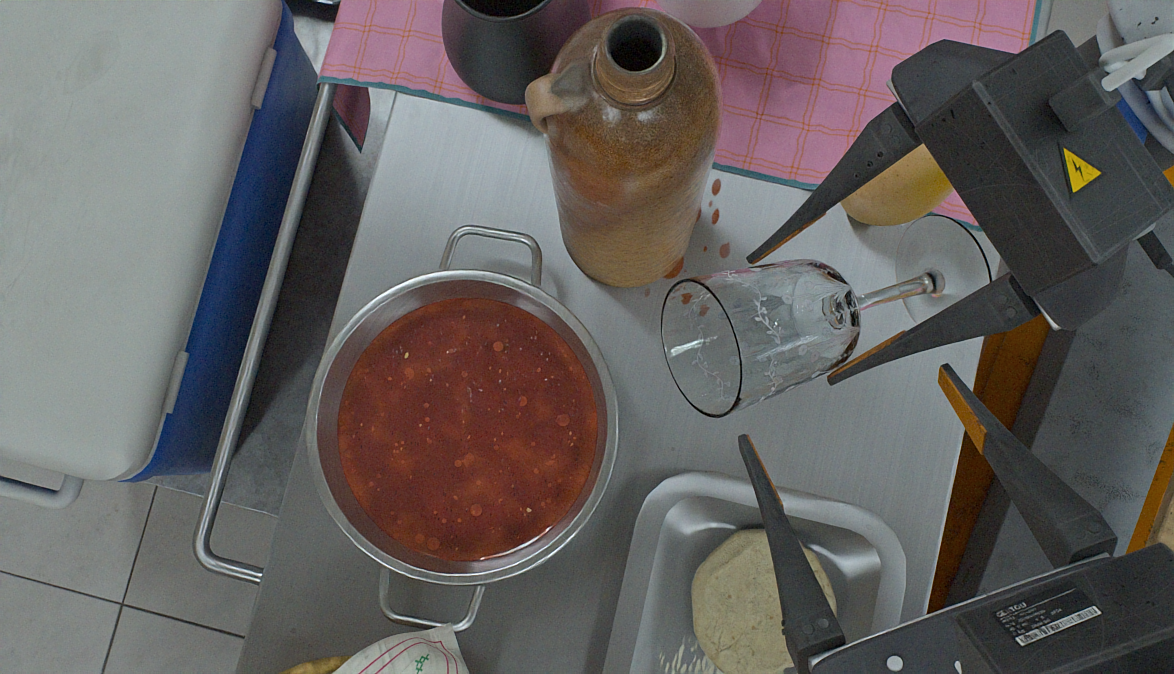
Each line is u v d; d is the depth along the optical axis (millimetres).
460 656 679
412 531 738
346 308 769
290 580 747
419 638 674
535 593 740
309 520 752
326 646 741
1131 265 1359
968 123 353
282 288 1184
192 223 918
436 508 739
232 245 990
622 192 537
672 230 631
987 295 473
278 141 1054
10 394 900
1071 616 322
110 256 911
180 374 930
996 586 1318
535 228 771
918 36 776
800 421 747
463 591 742
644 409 752
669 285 762
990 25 775
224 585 1605
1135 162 356
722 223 766
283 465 1160
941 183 670
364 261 773
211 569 768
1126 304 1353
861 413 746
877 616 707
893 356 513
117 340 902
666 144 506
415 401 749
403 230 775
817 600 445
